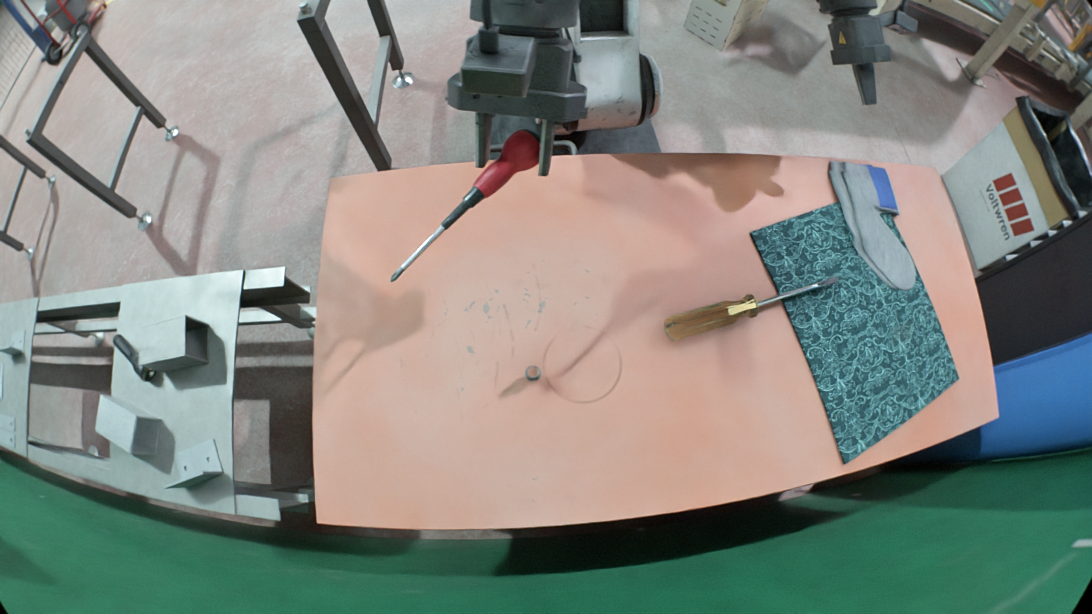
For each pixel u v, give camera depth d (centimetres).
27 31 149.2
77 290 123.7
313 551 82.4
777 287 58.6
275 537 90.7
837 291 58.4
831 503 86.6
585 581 65.7
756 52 150.6
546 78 34.9
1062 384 43.0
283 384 114.5
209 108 146.6
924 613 26.8
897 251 59.8
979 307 57.6
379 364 56.4
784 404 54.2
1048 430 45.1
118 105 153.6
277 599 50.8
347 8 160.4
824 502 89.5
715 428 53.6
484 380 55.8
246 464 107.4
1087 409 35.2
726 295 58.8
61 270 126.7
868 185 62.6
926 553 40.6
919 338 55.9
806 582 47.0
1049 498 33.1
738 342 56.9
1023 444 52.1
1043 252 72.6
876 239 60.3
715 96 142.7
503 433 53.8
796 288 58.6
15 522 37.8
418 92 143.4
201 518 97.2
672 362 56.2
